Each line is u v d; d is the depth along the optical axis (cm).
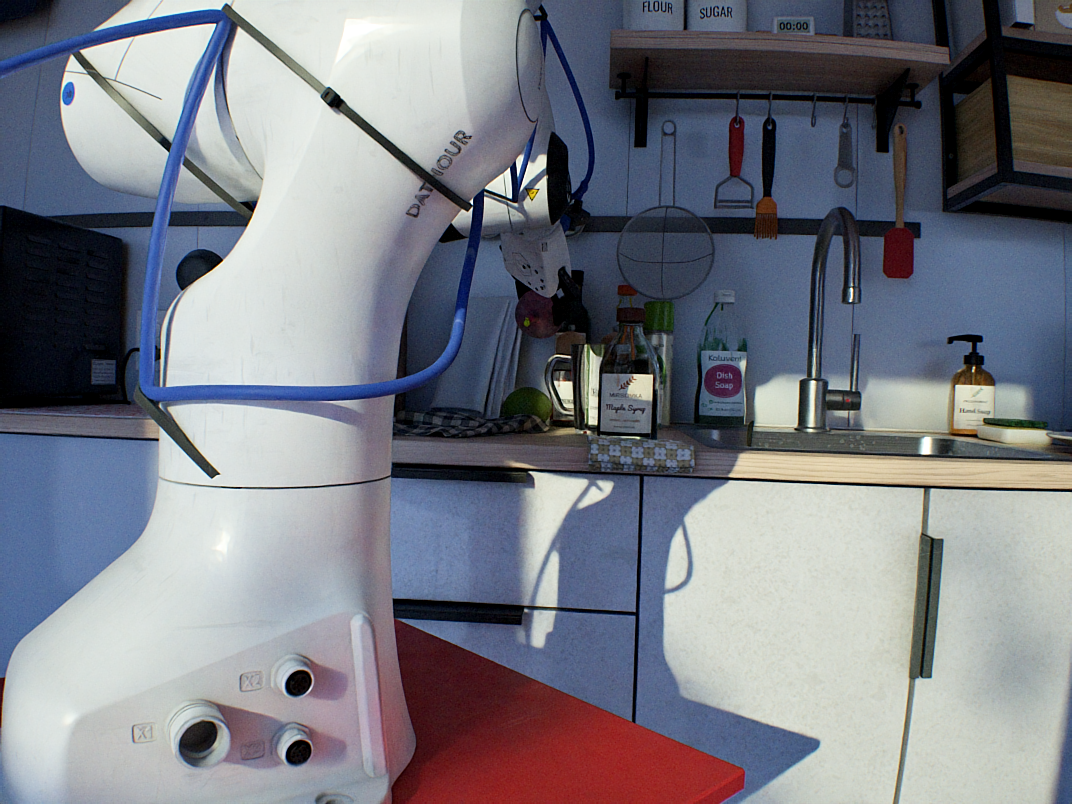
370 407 36.6
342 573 35.4
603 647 85.5
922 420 137.5
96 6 148.7
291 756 32.0
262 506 33.7
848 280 108.7
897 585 82.5
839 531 82.9
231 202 37.1
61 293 128.7
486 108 32.9
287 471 34.0
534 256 103.2
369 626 34.6
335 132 32.2
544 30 73.1
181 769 30.7
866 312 137.8
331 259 33.7
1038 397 135.5
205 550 33.3
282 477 34.0
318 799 33.3
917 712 82.7
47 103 150.3
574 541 85.4
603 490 84.9
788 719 84.0
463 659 53.2
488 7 32.0
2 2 142.7
